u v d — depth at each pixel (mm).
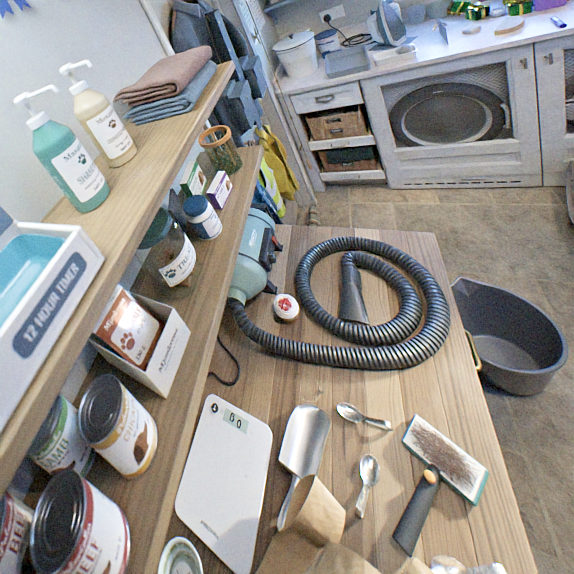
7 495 390
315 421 650
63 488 363
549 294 1244
